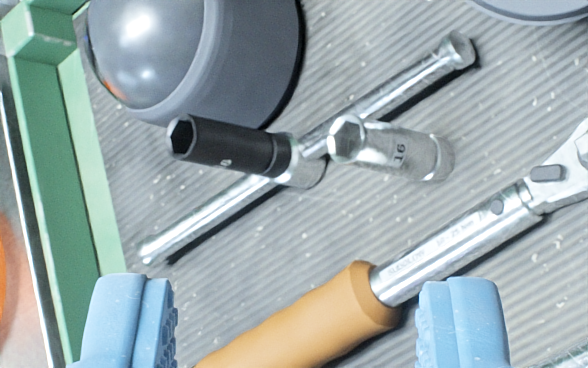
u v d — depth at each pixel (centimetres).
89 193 88.5
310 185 74.2
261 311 76.1
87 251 86.5
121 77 73.1
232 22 72.7
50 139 88.9
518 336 64.2
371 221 71.4
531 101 65.5
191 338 79.7
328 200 73.7
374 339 70.2
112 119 87.5
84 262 85.9
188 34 71.8
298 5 77.3
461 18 69.1
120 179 86.2
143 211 84.2
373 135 64.2
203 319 79.2
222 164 70.1
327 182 73.9
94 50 73.7
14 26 90.3
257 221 77.2
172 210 82.4
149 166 84.4
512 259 65.0
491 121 67.0
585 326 61.7
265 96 75.4
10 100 93.5
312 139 72.2
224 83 73.4
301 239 74.7
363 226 71.8
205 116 74.8
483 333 19.2
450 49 66.5
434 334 19.3
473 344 19.0
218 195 76.7
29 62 90.9
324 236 73.6
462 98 68.4
